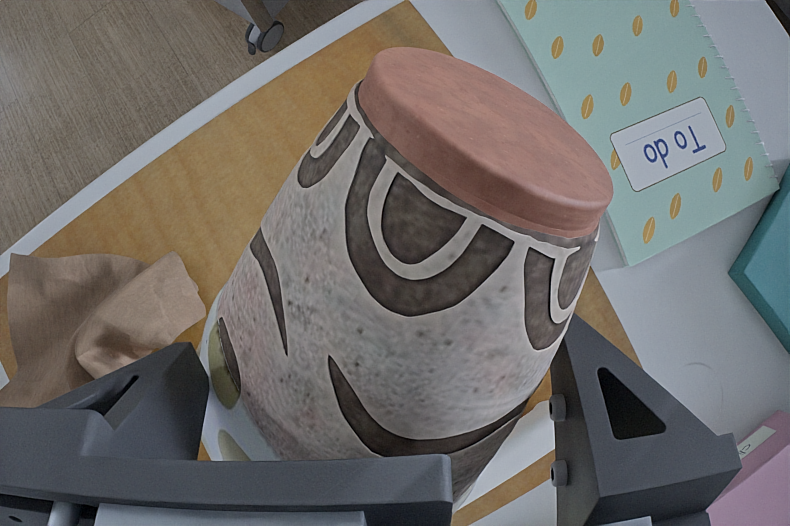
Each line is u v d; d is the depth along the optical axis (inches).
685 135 12.10
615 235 12.82
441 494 2.82
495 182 3.19
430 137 3.28
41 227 16.52
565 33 12.89
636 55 12.43
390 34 14.33
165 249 15.52
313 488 3.02
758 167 11.51
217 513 3.12
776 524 9.53
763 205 11.83
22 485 3.37
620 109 12.55
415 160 3.41
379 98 3.58
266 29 41.81
